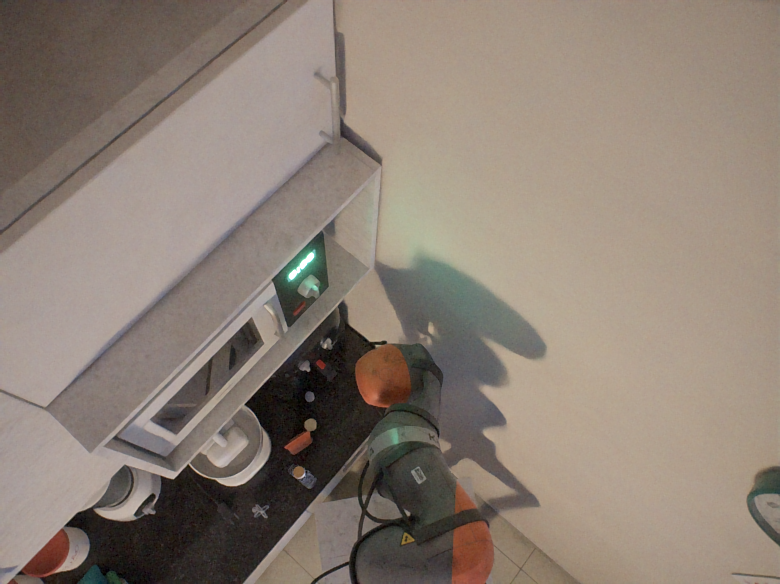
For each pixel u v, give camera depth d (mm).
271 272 916
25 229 600
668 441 1046
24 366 734
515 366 1264
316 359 1734
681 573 1525
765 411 797
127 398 842
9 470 862
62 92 656
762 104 496
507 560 2553
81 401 838
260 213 950
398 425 1131
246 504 1742
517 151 750
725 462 966
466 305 1204
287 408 1842
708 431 932
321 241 1092
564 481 1623
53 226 621
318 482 1771
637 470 1232
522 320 1085
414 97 812
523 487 1974
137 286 819
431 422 1162
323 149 995
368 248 1258
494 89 697
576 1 542
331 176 978
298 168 971
